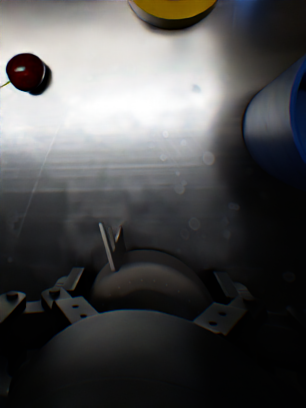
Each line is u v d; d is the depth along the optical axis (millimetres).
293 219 206
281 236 206
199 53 237
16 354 157
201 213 217
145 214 224
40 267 231
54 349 85
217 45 235
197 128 227
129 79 243
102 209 230
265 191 212
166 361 70
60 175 240
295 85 134
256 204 212
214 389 64
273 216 208
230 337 120
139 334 79
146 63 243
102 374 67
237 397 64
